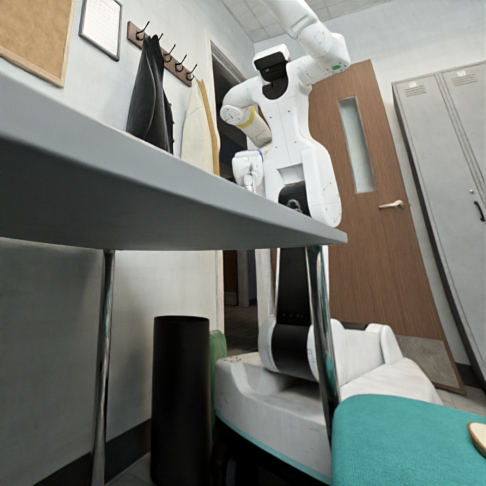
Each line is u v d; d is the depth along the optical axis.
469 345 1.589
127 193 0.201
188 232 0.423
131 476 0.956
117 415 1.030
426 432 0.420
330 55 1.016
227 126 5.718
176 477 0.900
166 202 0.224
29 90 0.139
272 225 0.347
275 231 0.413
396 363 0.908
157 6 2.053
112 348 1.106
